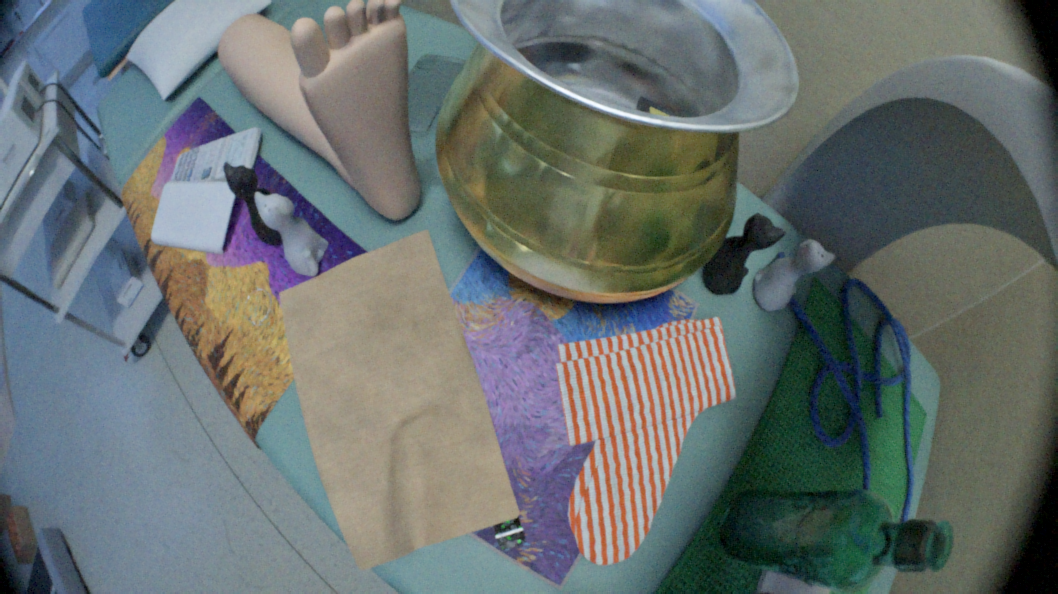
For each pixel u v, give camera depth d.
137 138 0.512
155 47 0.510
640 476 0.329
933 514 0.268
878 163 0.322
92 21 0.916
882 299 0.528
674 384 0.356
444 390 0.362
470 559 0.305
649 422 0.345
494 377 0.369
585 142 0.226
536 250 0.280
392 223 0.431
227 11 0.557
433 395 0.359
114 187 0.769
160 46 0.507
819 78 0.391
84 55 1.897
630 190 0.238
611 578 0.297
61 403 0.912
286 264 0.410
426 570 0.300
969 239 0.311
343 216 0.435
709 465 0.336
